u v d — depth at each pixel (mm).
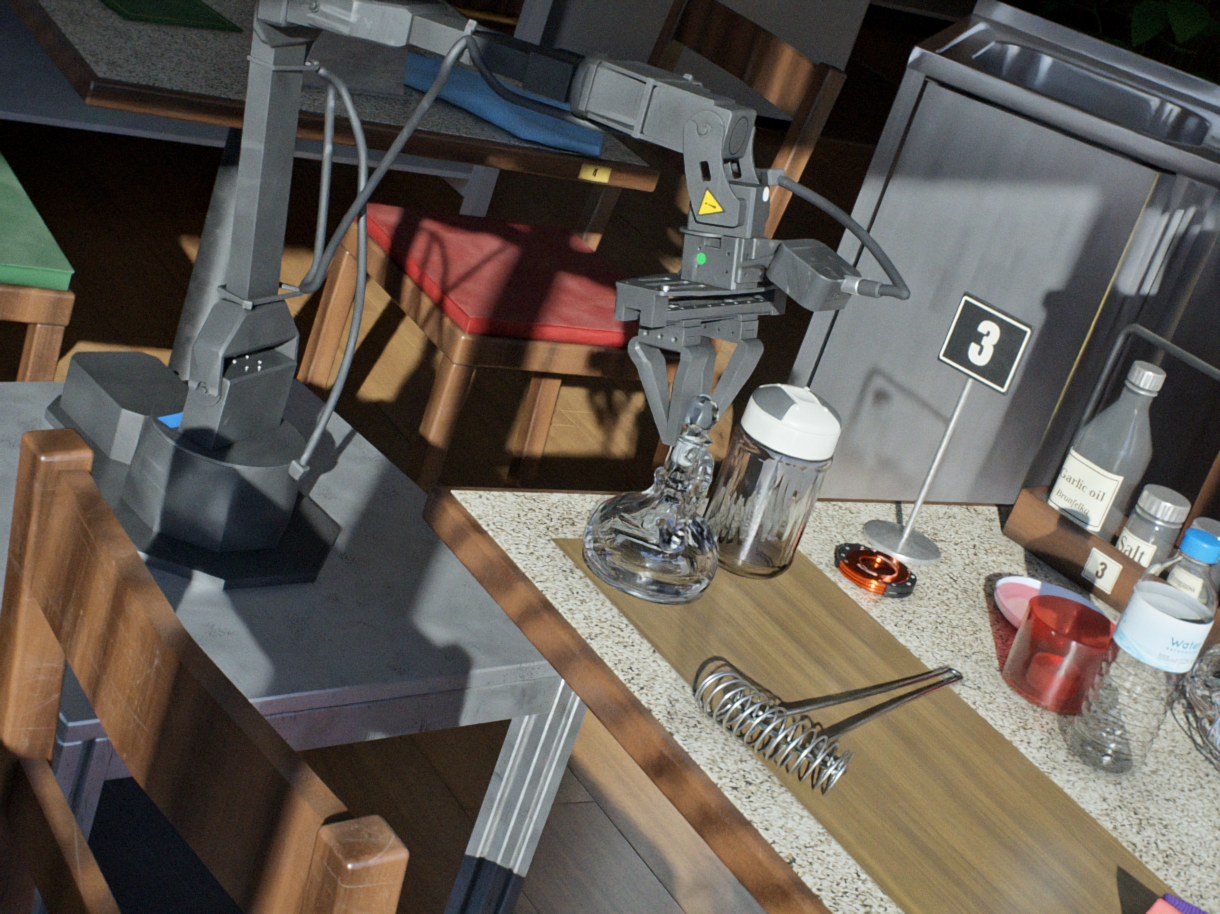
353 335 1645
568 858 2529
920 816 1328
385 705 1584
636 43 5917
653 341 1437
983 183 3055
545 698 1701
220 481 1626
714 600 1514
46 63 3893
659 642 1429
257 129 1580
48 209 3893
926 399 3171
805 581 1593
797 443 1514
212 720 992
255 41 1564
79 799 1435
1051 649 1627
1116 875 1339
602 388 3964
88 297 3587
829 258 1399
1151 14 4688
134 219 3986
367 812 2484
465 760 2653
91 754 1421
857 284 1375
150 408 1732
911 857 1279
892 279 1366
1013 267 3075
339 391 1652
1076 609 1688
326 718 1551
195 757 1004
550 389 3287
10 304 2407
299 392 1993
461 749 2673
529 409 3305
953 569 1709
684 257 1447
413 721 1613
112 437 1727
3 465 1683
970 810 1355
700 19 3042
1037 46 3433
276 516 1667
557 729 1728
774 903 1224
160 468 1635
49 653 1201
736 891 2580
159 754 1027
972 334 1658
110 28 2342
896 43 8383
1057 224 3038
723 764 1311
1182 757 1528
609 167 2503
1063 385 3100
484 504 1540
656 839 2628
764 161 5950
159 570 1612
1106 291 3042
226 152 2655
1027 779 1418
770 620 1514
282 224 1631
